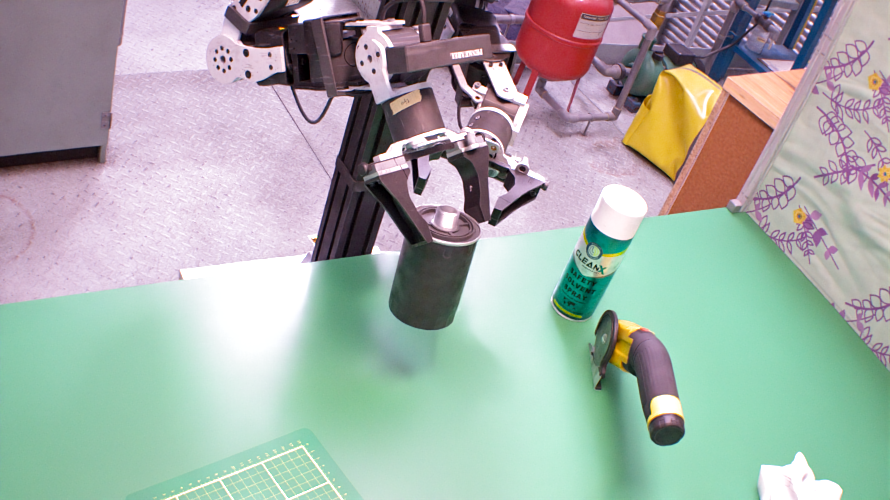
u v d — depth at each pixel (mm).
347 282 1145
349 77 978
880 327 1357
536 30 2943
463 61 906
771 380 1240
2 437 818
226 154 2504
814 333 1361
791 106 1446
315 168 2573
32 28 1925
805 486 1046
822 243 1446
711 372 1215
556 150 3038
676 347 1235
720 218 1538
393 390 1030
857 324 1398
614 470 1031
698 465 1073
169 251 2150
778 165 1507
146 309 1010
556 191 2844
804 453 1141
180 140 2493
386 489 923
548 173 2911
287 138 2646
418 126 926
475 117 1102
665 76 3074
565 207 2790
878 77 1303
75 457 833
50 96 2077
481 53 924
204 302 1046
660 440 942
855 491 1110
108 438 864
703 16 5844
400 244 2425
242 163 2494
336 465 925
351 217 1251
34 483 794
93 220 2149
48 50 1989
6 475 788
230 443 908
